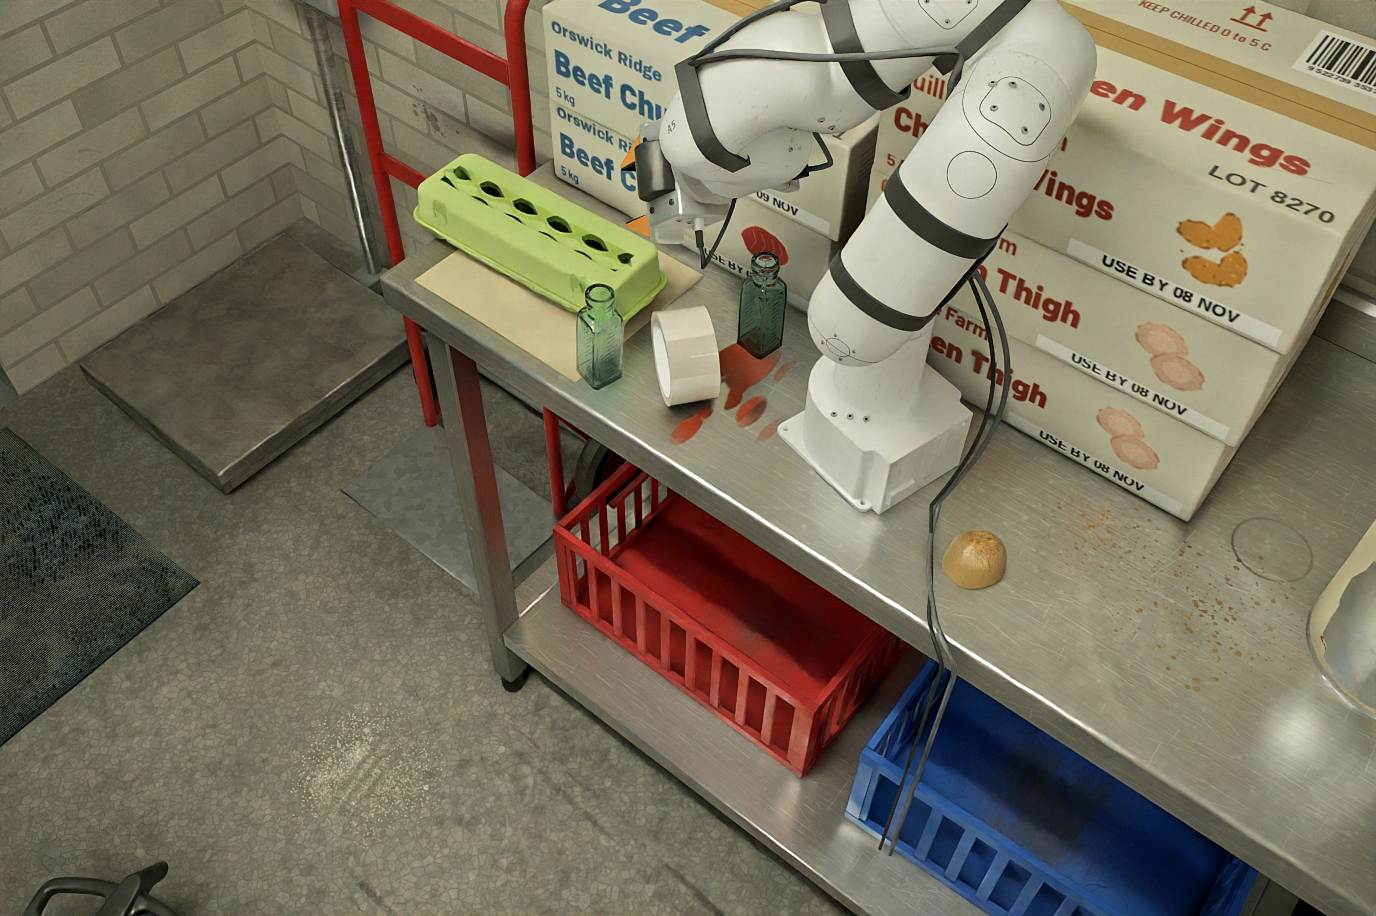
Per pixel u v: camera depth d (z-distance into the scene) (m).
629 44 1.257
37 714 1.996
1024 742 1.767
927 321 0.904
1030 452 1.204
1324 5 1.131
